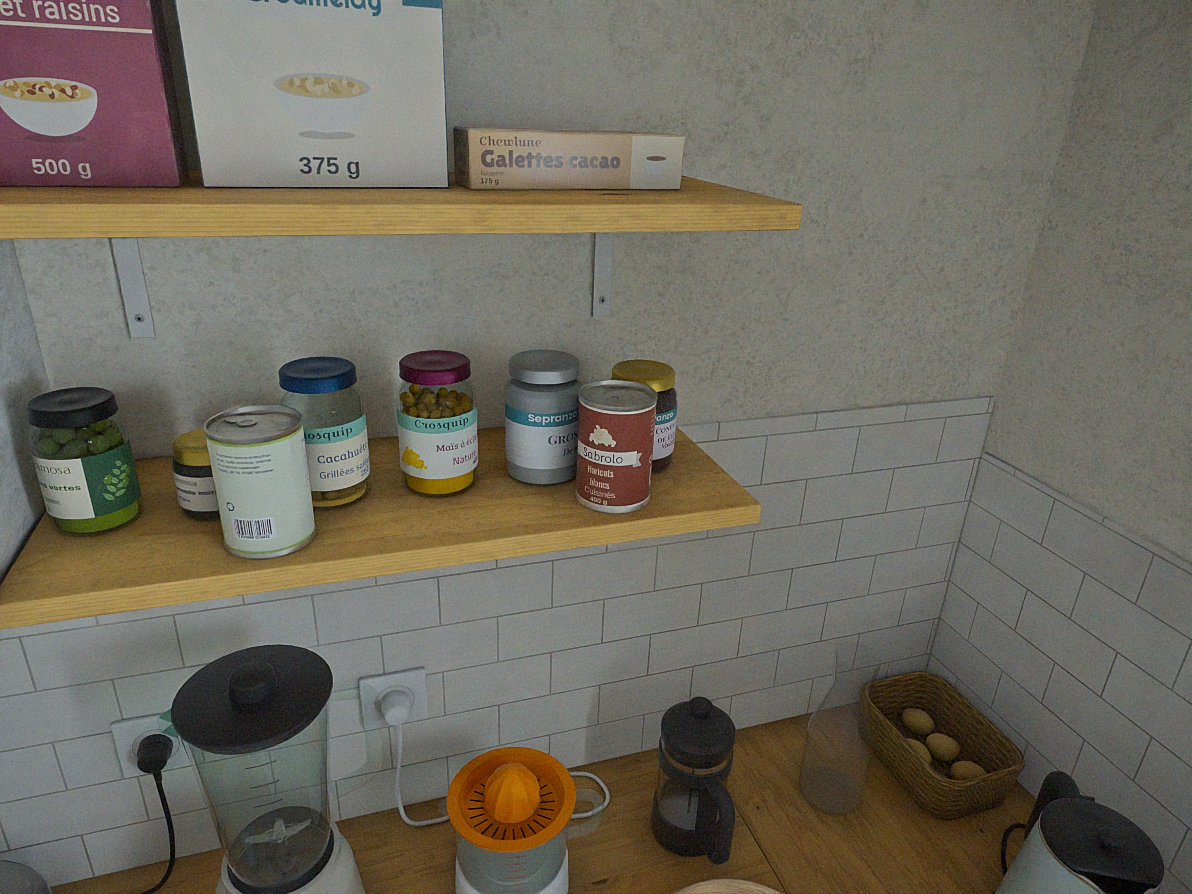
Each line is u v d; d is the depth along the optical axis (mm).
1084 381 1051
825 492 1149
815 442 1106
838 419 1103
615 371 818
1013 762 1162
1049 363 1100
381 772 1090
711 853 1019
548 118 830
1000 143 1020
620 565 1081
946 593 1323
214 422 656
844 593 1245
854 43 905
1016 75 989
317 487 727
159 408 819
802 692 1306
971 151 1011
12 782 921
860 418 1115
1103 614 1047
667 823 1058
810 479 1130
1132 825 877
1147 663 994
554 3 788
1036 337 1117
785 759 1236
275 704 772
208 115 590
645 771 1203
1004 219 1070
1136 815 1029
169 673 930
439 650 1041
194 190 594
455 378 736
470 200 607
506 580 1031
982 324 1131
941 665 1351
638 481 756
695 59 854
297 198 576
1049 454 1114
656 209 634
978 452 1217
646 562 1094
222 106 591
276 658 835
